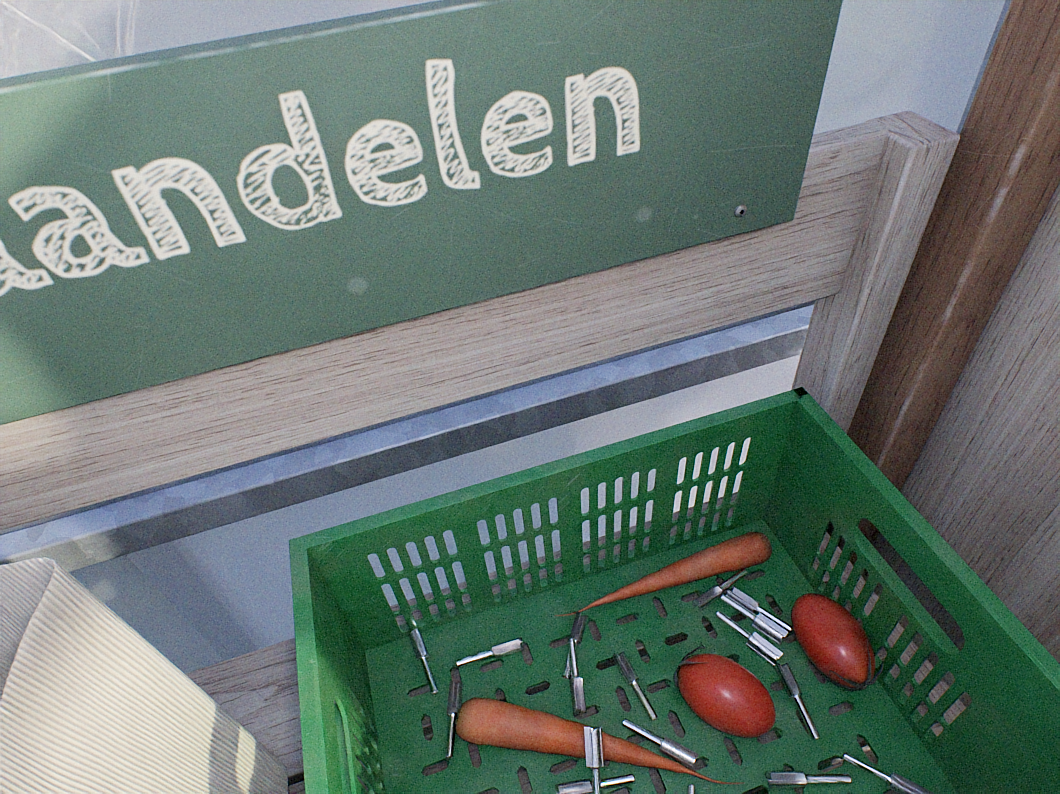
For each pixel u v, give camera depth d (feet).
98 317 1.009
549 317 1.354
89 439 1.205
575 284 1.319
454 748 1.634
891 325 1.655
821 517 1.711
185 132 0.881
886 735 1.575
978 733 1.362
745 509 1.956
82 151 0.858
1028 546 1.624
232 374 1.209
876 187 1.378
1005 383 1.559
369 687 1.747
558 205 1.129
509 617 1.868
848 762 1.526
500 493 1.554
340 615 1.634
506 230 1.129
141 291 1.003
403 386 1.353
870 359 1.671
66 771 0.909
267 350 1.138
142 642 1.152
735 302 1.494
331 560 1.528
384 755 1.636
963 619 1.314
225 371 1.200
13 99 0.800
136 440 1.238
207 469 1.337
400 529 1.529
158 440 1.254
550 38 0.946
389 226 1.058
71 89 0.812
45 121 0.825
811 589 1.853
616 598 1.842
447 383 1.385
